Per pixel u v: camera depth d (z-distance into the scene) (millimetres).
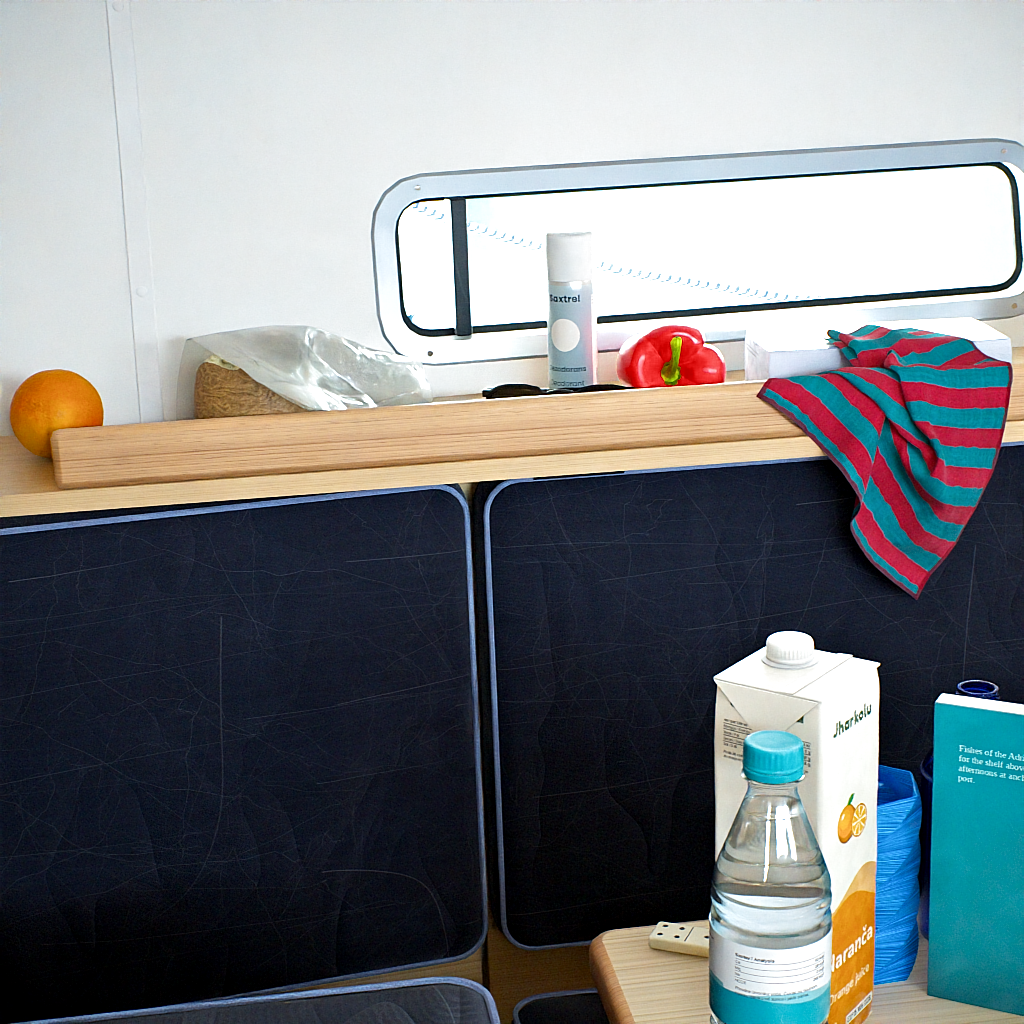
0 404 1730
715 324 1877
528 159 1843
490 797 1710
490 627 1647
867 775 1052
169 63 1749
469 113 1826
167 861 1615
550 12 1826
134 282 1754
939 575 1690
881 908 1124
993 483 1677
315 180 1795
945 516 1619
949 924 1104
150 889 1619
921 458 1610
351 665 1615
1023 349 1936
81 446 1519
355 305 1803
